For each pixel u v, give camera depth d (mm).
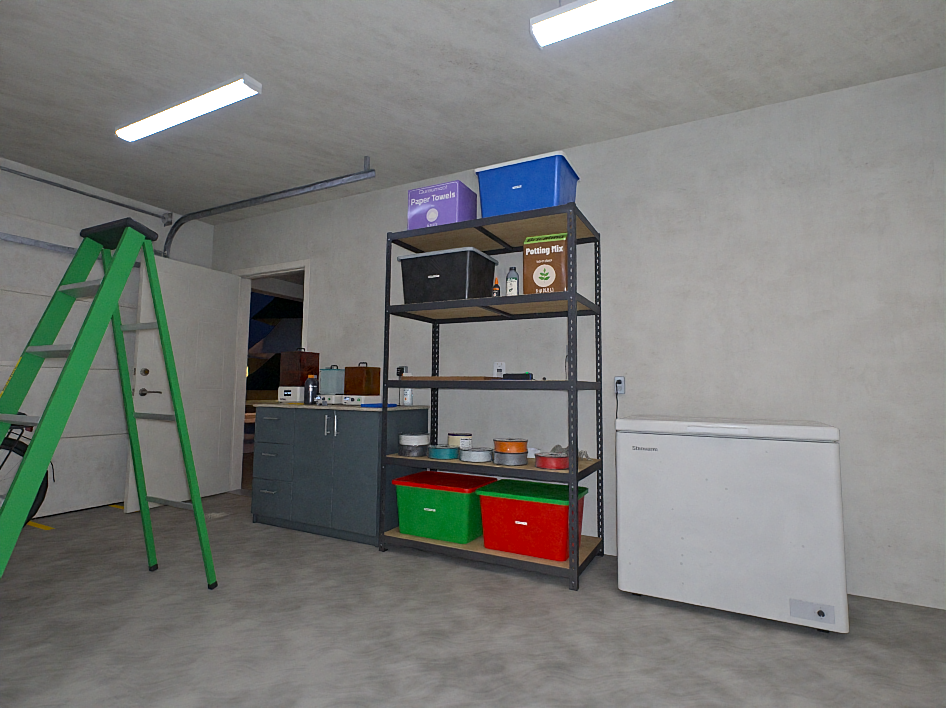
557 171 2732
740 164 2819
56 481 3719
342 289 4132
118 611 2165
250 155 3462
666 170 3004
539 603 2293
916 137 2463
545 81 2590
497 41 2295
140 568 2672
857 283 2525
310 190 3712
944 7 2062
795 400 2607
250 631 2002
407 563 2793
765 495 2114
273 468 3501
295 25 2207
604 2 1694
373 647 1890
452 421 3547
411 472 3413
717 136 2887
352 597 2335
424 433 3172
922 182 2438
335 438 3260
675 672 1746
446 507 2878
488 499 2754
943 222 2389
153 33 2268
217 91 2645
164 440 4037
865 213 2533
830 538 1999
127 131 3051
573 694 1614
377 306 3946
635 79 2565
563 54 2379
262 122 3025
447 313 3359
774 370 2662
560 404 3191
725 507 2179
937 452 2332
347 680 1676
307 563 2775
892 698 1611
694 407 2827
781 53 2355
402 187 3927
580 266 3204
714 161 2883
